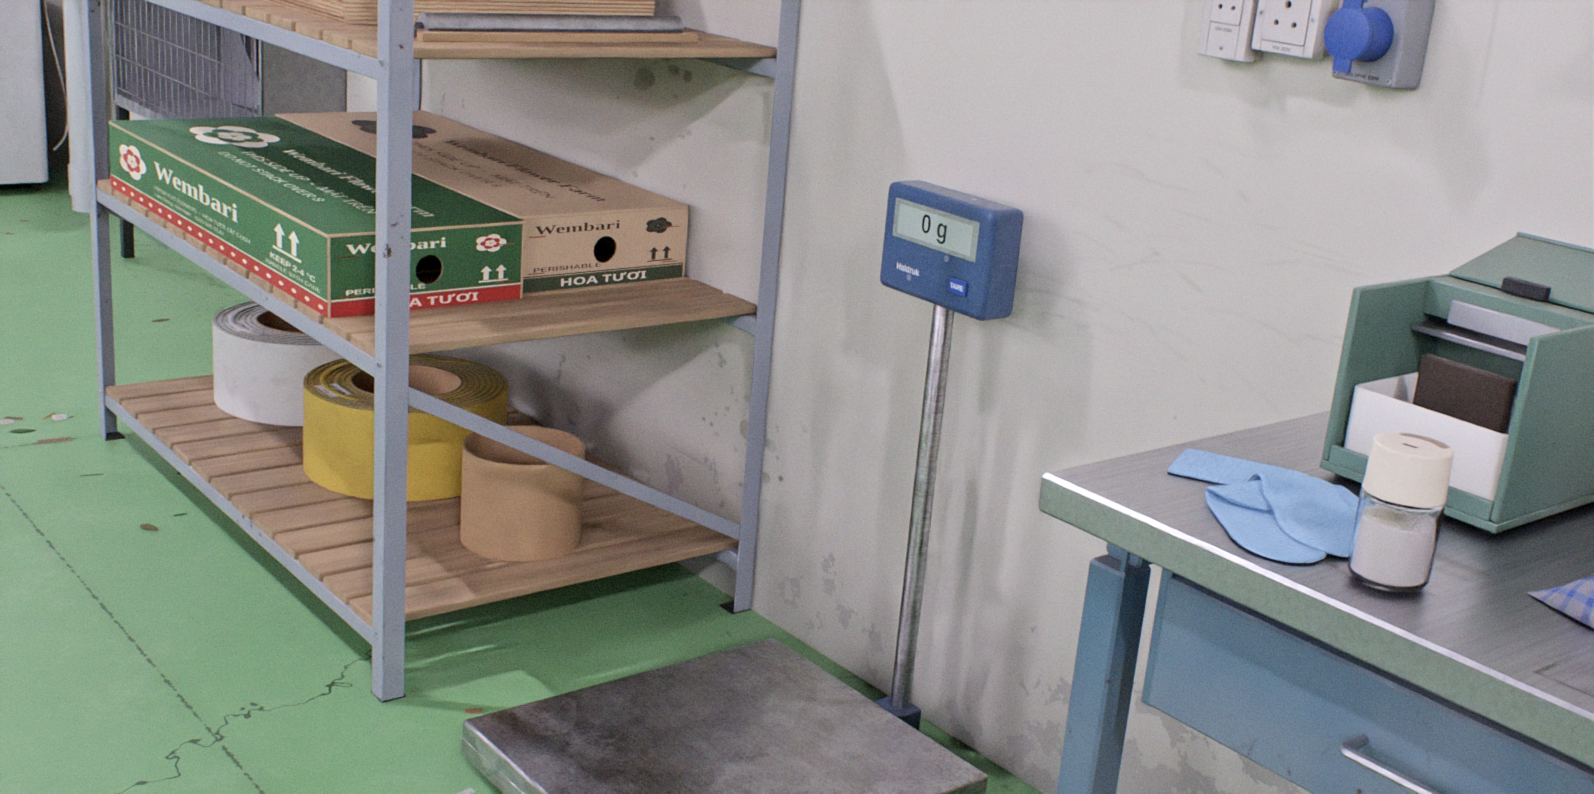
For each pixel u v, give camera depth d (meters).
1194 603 1.372
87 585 2.898
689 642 2.885
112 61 4.767
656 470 3.218
